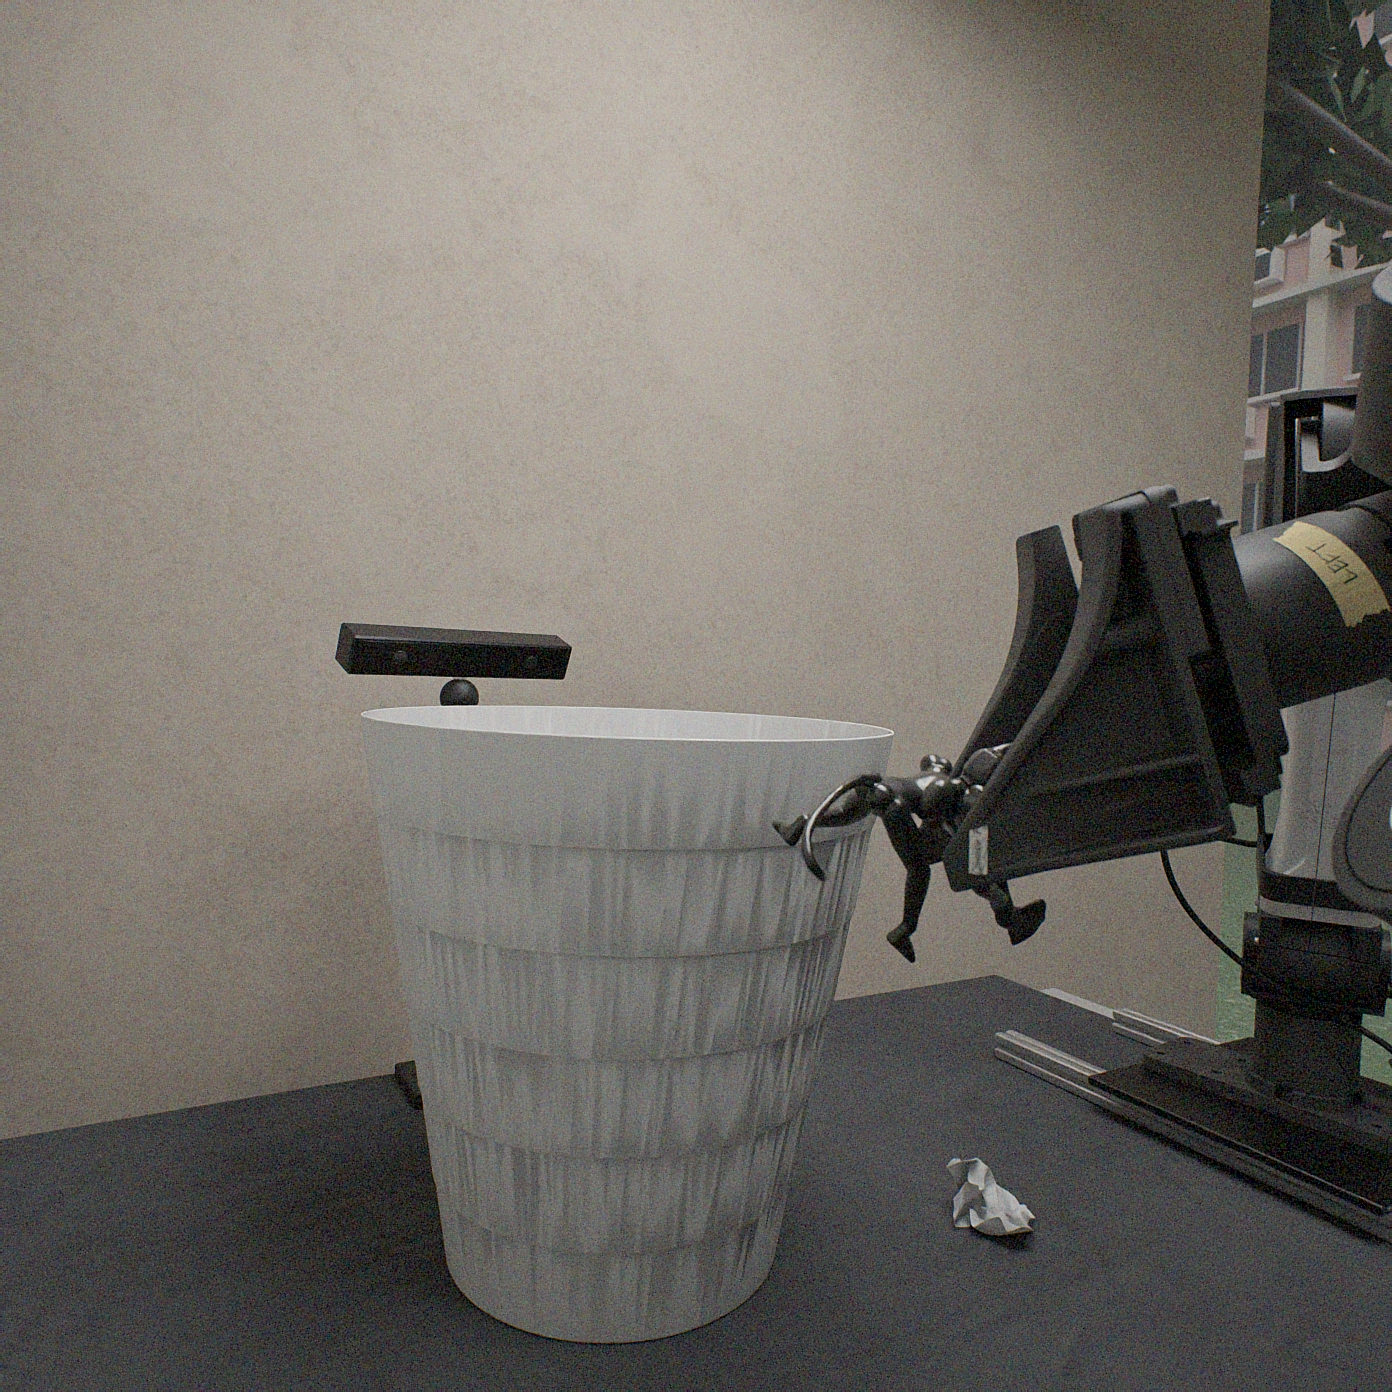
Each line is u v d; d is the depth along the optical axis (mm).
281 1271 512
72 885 756
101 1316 474
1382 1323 506
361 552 844
